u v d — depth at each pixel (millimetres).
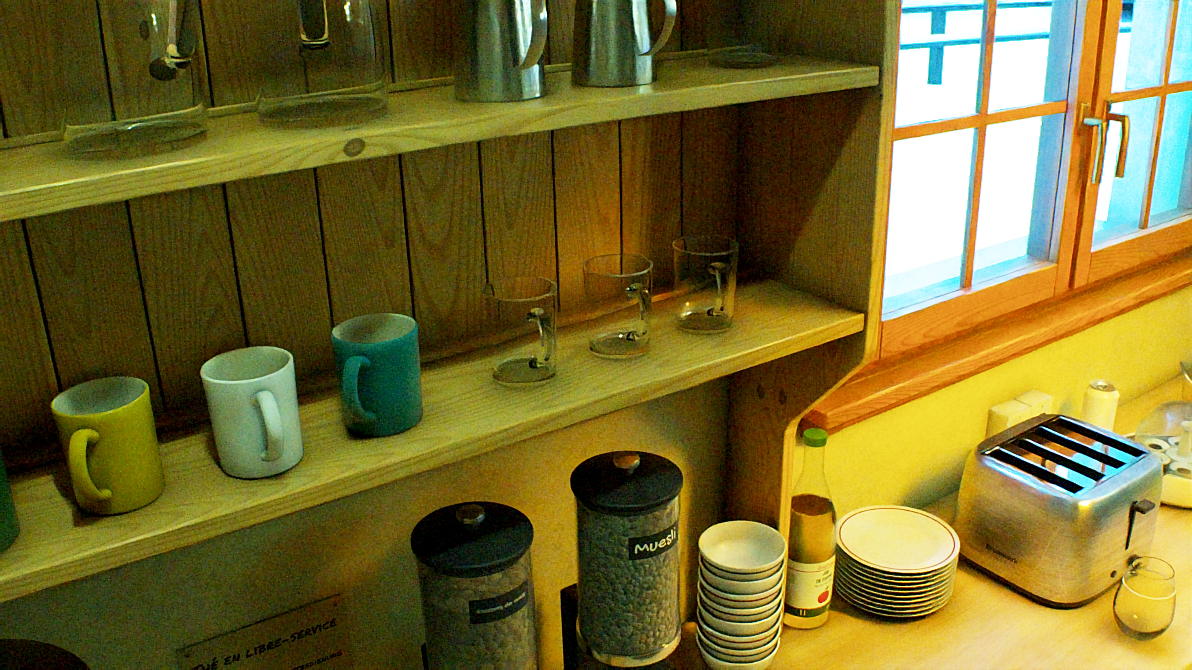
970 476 1657
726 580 1368
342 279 1094
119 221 946
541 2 881
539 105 909
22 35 852
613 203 1263
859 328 1230
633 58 990
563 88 999
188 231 986
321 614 1213
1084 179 1820
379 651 1281
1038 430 1734
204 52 945
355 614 1244
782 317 1222
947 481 1898
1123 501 1538
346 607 1234
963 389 1837
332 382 1068
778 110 1271
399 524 1242
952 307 1682
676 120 1279
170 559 1088
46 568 770
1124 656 1453
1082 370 2076
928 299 1676
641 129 1253
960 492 1691
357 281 1104
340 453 935
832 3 1155
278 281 1054
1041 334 1778
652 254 1321
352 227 1083
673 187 1308
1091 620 1537
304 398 1047
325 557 1197
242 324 1046
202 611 1127
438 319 1174
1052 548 1540
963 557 1694
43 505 854
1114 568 1581
